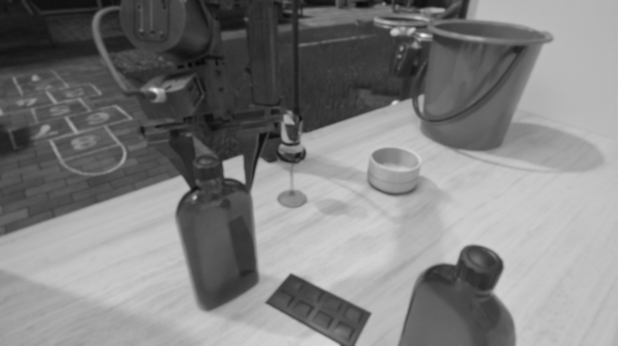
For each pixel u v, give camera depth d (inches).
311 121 109.08
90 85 142.11
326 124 105.94
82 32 234.95
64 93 133.70
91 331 16.99
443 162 31.77
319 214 25.08
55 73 155.42
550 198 27.28
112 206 25.39
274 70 26.05
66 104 124.17
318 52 189.23
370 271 20.64
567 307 18.68
